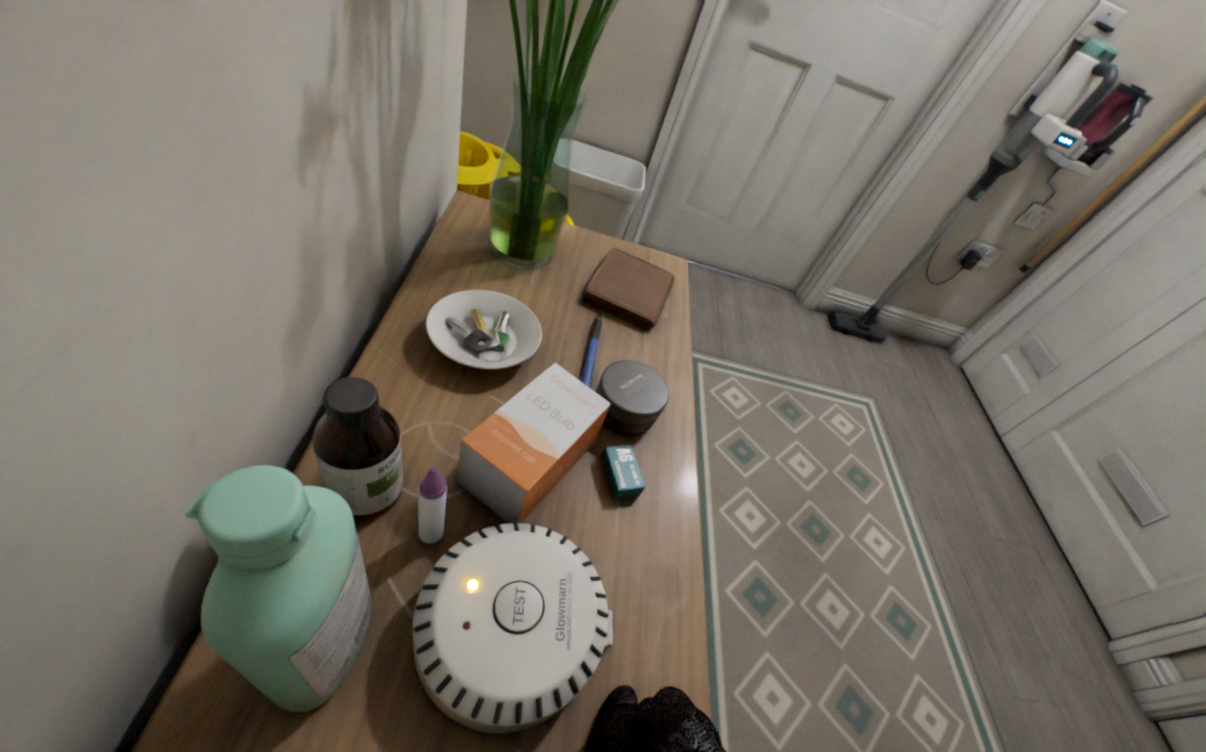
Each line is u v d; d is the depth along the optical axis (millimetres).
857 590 1356
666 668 364
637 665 360
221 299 280
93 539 231
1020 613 1477
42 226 175
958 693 1251
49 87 167
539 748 313
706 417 1602
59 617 223
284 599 196
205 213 252
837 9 1506
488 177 1309
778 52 1596
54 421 198
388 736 295
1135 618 1460
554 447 382
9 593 196
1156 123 1618
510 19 1499
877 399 1941
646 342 586
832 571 1371
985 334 2162
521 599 320
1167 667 1363
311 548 206
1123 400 1629
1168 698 1341
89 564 232
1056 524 1725
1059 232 1877
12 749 215
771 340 1983
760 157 1844
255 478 183
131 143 202
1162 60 1493
